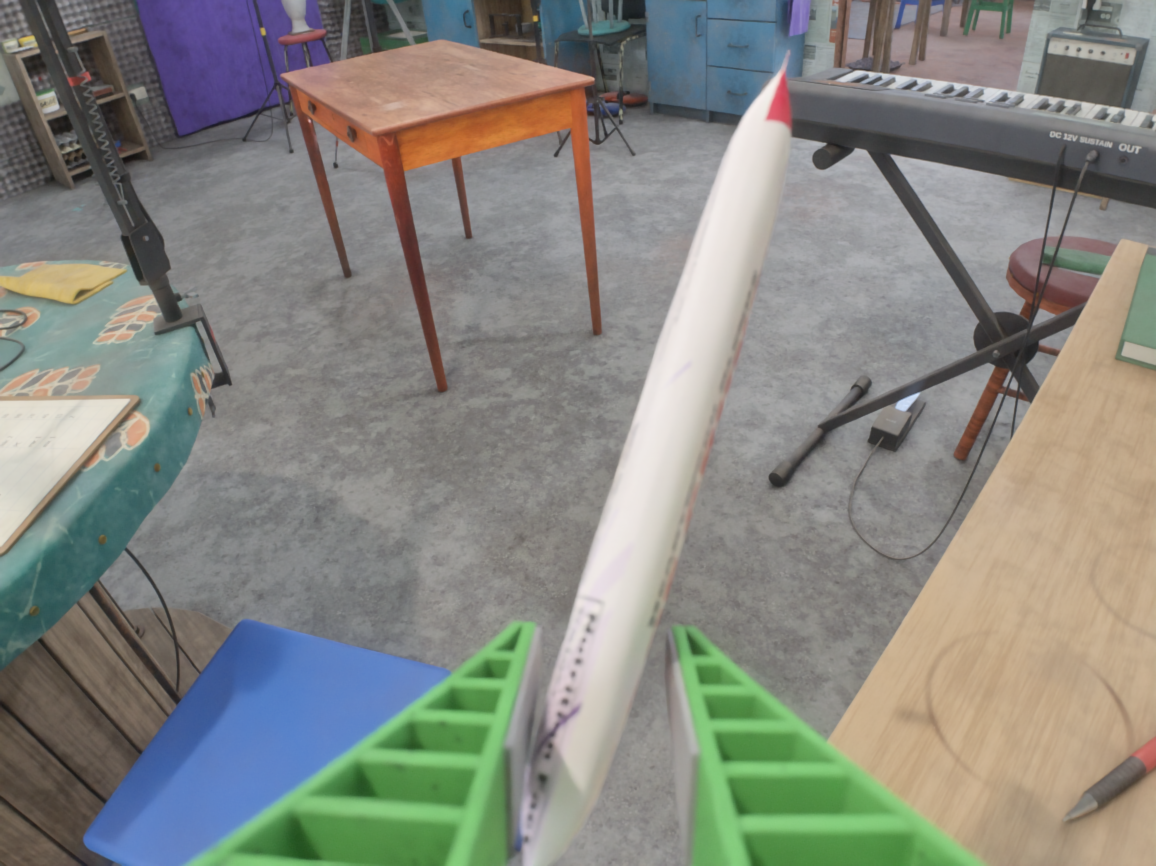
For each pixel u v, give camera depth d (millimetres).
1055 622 383
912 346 2031
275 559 1572
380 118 1625
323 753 727
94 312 920
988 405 1549
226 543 1622
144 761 727
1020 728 338
